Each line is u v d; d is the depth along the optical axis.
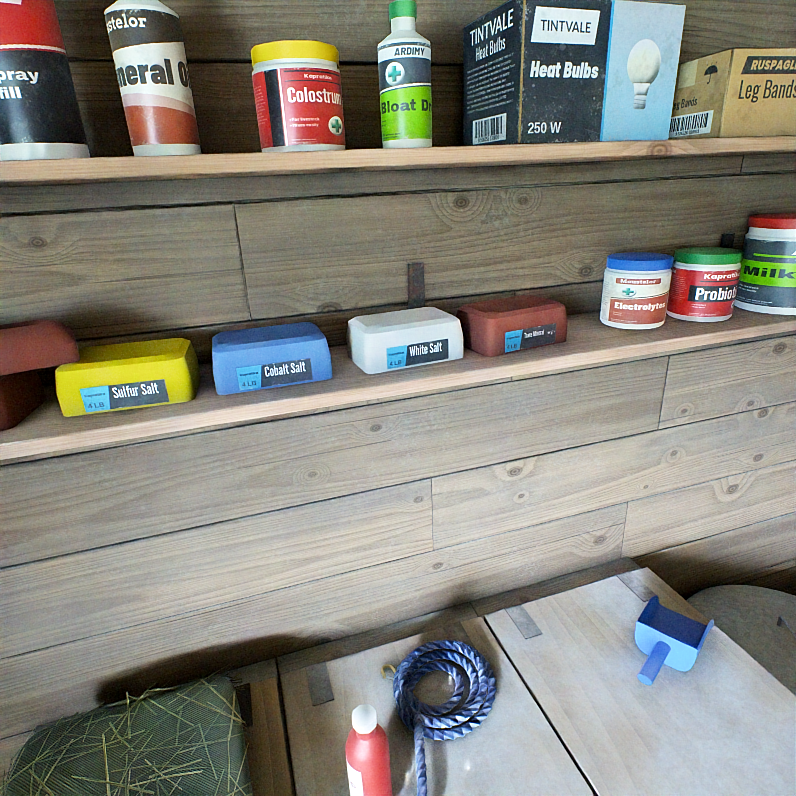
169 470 0.919
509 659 1.081
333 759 0.899
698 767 0.860
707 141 0.769
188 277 0.822
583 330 0.950
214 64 0.738
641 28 0.715
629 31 0.710
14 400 0.668
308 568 1.076
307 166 0.616
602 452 1.217
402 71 0.666
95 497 0.895
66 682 0.997
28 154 0.569
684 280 0.963
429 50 0.677
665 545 1.404
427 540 1.147
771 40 0.989
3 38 0.531
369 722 0.745
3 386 0.653
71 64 0.690
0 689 0.961
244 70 0.751
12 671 0.956
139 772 0.806
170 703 0.913
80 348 0.809
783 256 0.956
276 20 0.742
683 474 1.328
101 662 1.006
